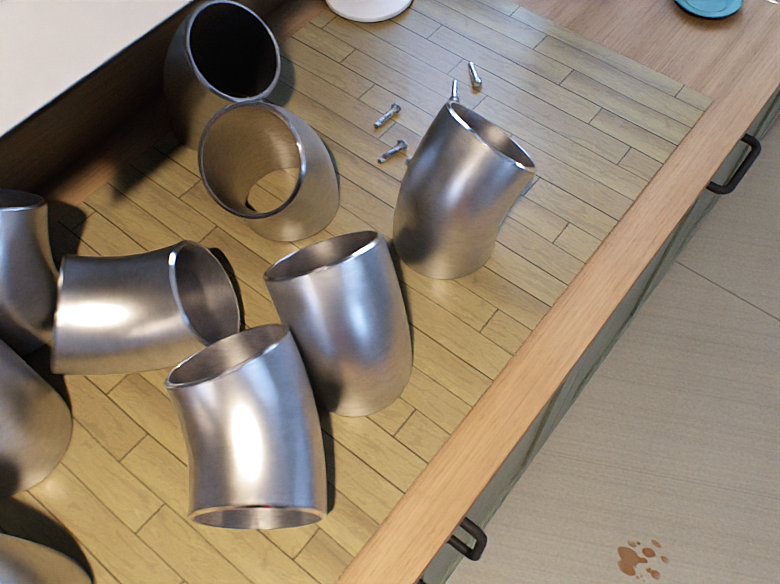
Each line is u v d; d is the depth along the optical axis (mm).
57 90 490
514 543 1490
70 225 794
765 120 1515
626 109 875
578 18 961
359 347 603
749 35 942
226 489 538
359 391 637
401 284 752
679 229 1245
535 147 845
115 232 789
